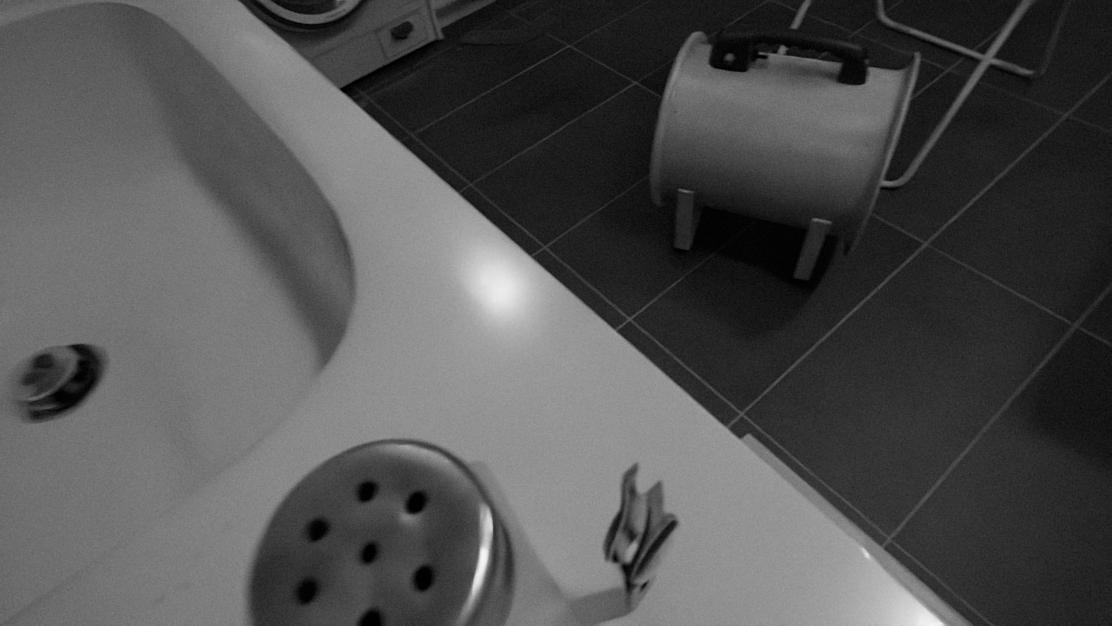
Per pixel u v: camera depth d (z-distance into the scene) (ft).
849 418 3.593
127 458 1.164
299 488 0.326
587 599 0.569
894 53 5.630
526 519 0.619
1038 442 3.398
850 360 3.817
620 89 5.751
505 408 0.697
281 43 1.249
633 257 4.504
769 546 0.580
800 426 3.595
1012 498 3.239
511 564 0.340
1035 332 3.799
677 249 4.505
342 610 0.287
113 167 1.665
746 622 0.545
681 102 3.643
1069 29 5.560
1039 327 3.817
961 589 3.014
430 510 0.311
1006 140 4.813
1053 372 3.632
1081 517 3.151
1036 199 4.428
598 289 4.361
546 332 0.754
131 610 0.608
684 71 3.671
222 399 1.221
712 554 0.581
